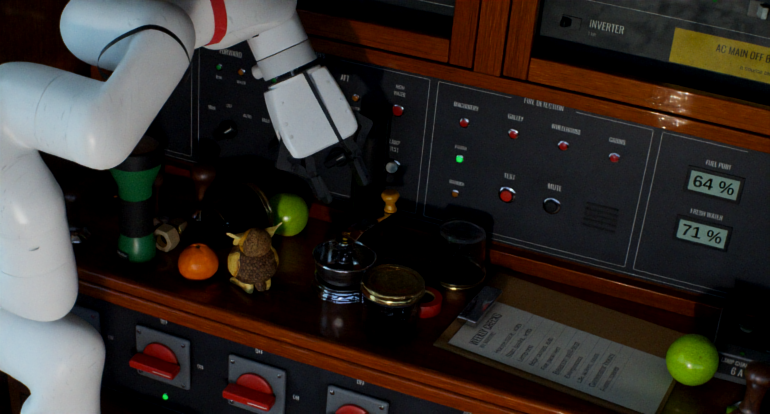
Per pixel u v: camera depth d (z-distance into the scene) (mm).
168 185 1910
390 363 1493
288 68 1463
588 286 1719
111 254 1704
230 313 1561
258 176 1873
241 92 1815
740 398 1508
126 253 1664
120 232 1663
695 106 1505
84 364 1234
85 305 1751
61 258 1166
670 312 1686
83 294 1743
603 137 1623
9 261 1143
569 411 1428
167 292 1592
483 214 1749
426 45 1612
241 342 1569
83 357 1231
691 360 1485
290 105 1479
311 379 1645
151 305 1602
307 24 1666
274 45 1458
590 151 1640
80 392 1250
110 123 1077
